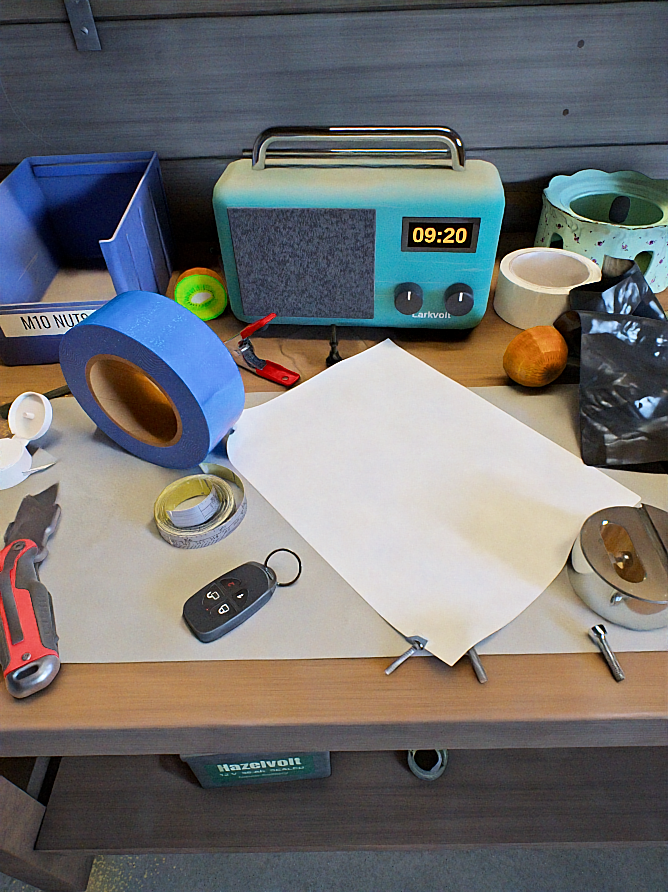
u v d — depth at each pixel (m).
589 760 0.876
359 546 0.403
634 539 0.361
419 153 0.521
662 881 0.963
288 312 0.567
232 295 0.566
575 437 0.476
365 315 0.561
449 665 0.342
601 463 0.448
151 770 0.883
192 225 0.755
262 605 0.368
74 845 0.816
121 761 0.894
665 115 0.668
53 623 0.360
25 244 0.629
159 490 0.447
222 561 0.398
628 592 0.335
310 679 0.339
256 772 0.823
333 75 0.637
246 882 0.978
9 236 0.597
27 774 1.108
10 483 0.451
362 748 0.350
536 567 0.386
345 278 0.535
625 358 0.466
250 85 0.643
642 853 0.992
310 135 0.488
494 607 0.365
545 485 0.439
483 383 0.533
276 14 0.606
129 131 0.675
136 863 1.002
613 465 0.453
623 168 0.708
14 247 0.606
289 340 0.592
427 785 0.858
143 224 0.576
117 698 0.334
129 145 0.686
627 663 0.340
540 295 0.560
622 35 0.613
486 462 0.458
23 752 0.350
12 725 0.325
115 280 0.512
